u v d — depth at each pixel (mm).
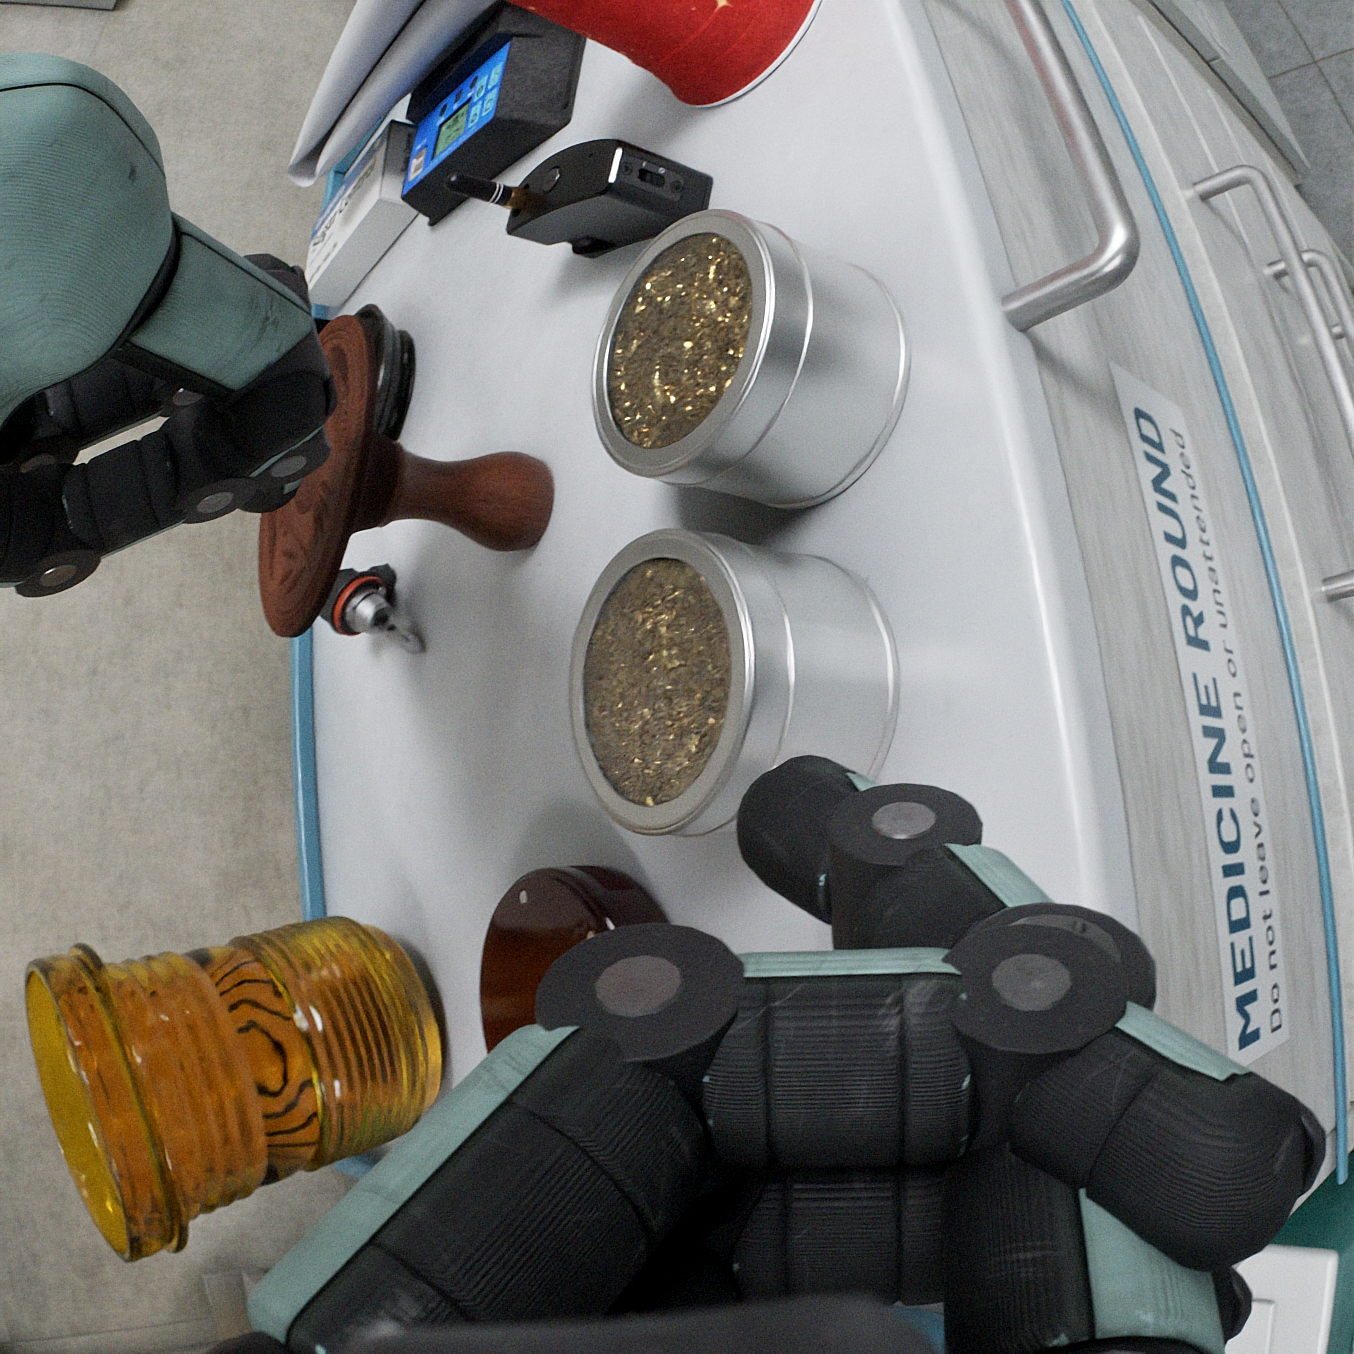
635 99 324
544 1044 105
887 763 247
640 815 242
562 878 312
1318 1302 562
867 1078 105
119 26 532
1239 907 267
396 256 488
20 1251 460
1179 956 238
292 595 309
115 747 556
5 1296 445
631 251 323
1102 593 238
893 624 245
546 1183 91
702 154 295
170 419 194
